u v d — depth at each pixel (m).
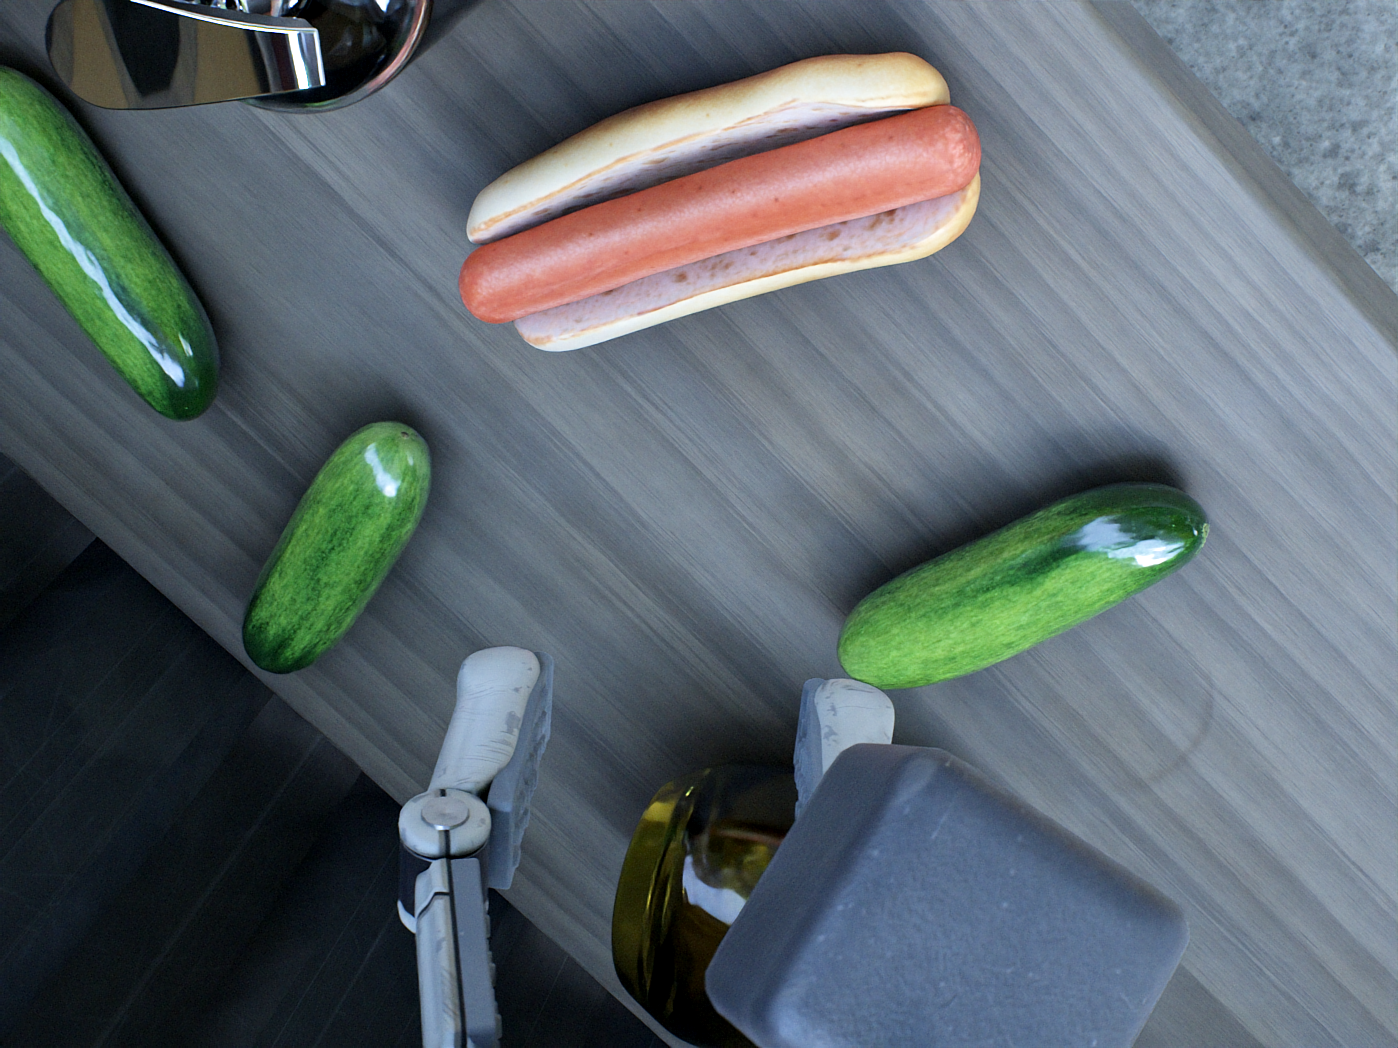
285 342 0.545
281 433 0.561
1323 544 0.494
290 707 0.645
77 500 0.594
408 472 0.525
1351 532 0.490
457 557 0.567
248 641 0.570
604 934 0.628
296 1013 0.561
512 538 0.558
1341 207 1.419
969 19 0.451
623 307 0.478
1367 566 0.494
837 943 0.135
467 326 0.527
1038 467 0.503
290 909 0.595
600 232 0.463
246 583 0.593
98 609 0.591
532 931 0.663
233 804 0.609
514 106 0.491
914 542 0.524
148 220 0.536
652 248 0.460
